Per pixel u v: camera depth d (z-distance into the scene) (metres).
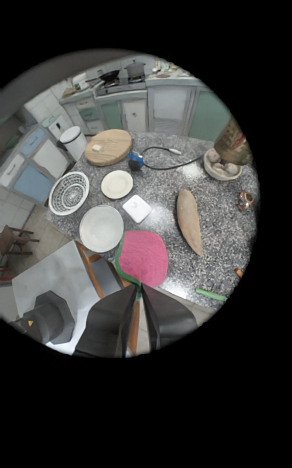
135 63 0.845
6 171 0.952
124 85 0.973
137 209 0.323
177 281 0.227
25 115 0.992
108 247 0.290
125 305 0.054
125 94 1.024
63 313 0.293
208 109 0.755
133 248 0.159
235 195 0.245
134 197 0.342
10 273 1.393
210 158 0.287
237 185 0.251
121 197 0.374
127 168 0.415
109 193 0.382
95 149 0.450
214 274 0.200
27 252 1.324
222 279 0.187
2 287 0.569
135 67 0.800
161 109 1.028
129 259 0.122
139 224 0.319
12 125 1.064
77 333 0.259
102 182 0.410
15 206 1.470
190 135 1.120
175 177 0.337
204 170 0.309
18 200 1.489
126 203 0.343
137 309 0.456
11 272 1.393
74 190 0.444
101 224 0.353
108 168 0.447
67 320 0.279
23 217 1.637
